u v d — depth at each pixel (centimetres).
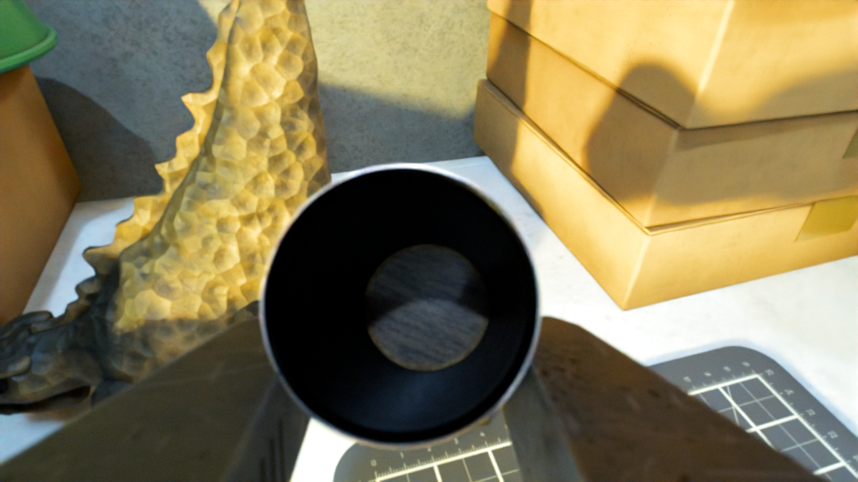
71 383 21.2
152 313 18.8
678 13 22.8
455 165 45.2
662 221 27.5
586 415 7.9
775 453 7.1
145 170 46.5
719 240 29.6
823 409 25.3
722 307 31.5
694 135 24.6
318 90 47.4
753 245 31.0
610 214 30.4
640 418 7.8
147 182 47.2
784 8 21.1
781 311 31.4
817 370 27.7
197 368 9.0
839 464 22.9
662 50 24.1
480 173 44.2
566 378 8.9
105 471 6.5
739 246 30.6
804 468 6.9
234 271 19.2
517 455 10.4
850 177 29.7
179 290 19.1
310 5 43.1
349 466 22.1
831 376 27.4
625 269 29.8
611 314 30.7
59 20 38.2
